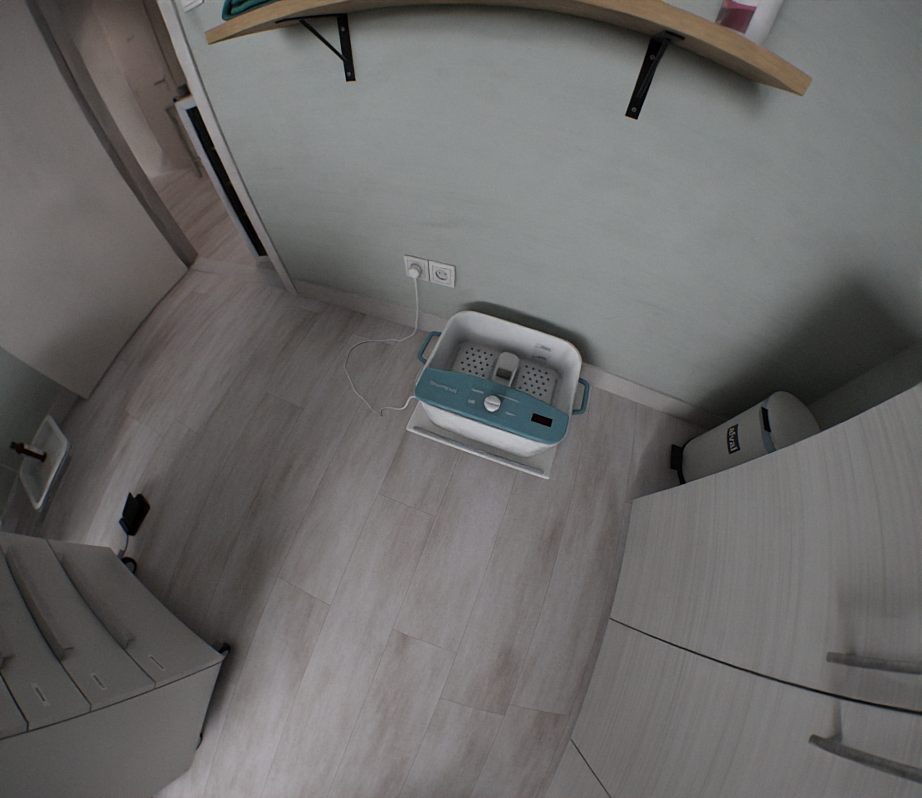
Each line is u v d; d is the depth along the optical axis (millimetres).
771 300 510
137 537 682
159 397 924
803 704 146
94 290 775
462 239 724
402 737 547
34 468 527
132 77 1037
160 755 253
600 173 467
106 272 804
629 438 981
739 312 581
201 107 444
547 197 553
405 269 884
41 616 188
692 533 500
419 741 546
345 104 456
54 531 595
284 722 522
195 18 231
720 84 244
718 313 614
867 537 171
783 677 190
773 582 279
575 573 781
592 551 811
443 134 489
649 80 270
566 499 878
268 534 765
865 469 199
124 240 831
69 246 586
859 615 143
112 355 965
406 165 573
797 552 261
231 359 1023
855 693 101
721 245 477
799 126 224
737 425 702
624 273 644
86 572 400
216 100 438
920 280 238
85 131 416
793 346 567
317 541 774
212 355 1027
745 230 424
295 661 613
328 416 948
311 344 1072
